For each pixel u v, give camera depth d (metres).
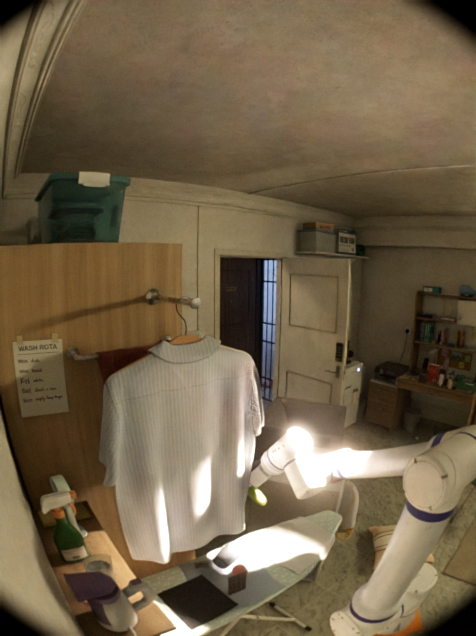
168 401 0.856
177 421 0.874
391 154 1.654
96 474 0.949
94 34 0.625
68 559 0.599
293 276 3.504
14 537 0.269
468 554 1.502
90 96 1.027
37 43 0.519
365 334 4.656
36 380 0.815
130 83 0.979
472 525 1.807
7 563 0.170
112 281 0.935
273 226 3.487
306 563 1.018
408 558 0.505
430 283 3.794
